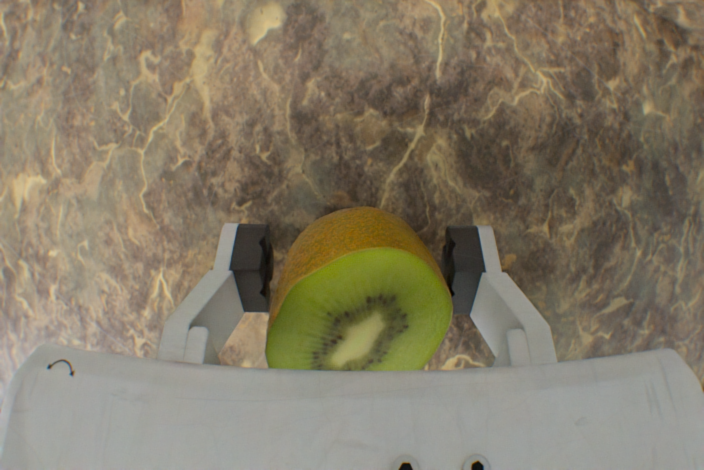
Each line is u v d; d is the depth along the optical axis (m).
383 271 0.118
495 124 0.157
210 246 0.160
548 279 0.165
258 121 0.154
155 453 0.086
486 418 0.093
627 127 0.158
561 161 0.159
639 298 0.168
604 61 0.154
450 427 0.092
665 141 0.159
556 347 0.169
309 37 0.151
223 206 0.158
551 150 0.158
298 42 0.151
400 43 0.152
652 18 0.151
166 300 0.162
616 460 0.085
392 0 0.150
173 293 0.162
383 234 0.117
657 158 0.160
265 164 0.156
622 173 0.160
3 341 0.163
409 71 0.153
